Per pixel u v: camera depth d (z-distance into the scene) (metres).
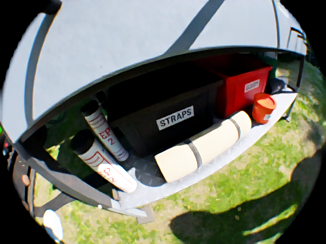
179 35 0.069
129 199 0.303
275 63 0.542
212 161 0.352
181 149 0.306
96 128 0.305
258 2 0.054
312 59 1.971
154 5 0.051
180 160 0.289
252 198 0.371
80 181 0.181
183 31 0.068
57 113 0.082
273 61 0.521
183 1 0.052
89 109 0.268
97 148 0.204
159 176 0.352
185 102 0.333
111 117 0.283
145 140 0.363
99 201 0.205
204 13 0.062
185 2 0.053
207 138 0.314
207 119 0.412
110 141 0.349
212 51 0.106
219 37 0.077
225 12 0.063
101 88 0.090
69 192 0.148
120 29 0.054
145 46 0.067
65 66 0.052
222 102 0.434
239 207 0.379
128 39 0.060
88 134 0.191
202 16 0.063
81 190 0.168
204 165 0.349
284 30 0.088
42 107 0.056
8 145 0.317
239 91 0.401
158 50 0.071
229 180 0.503
